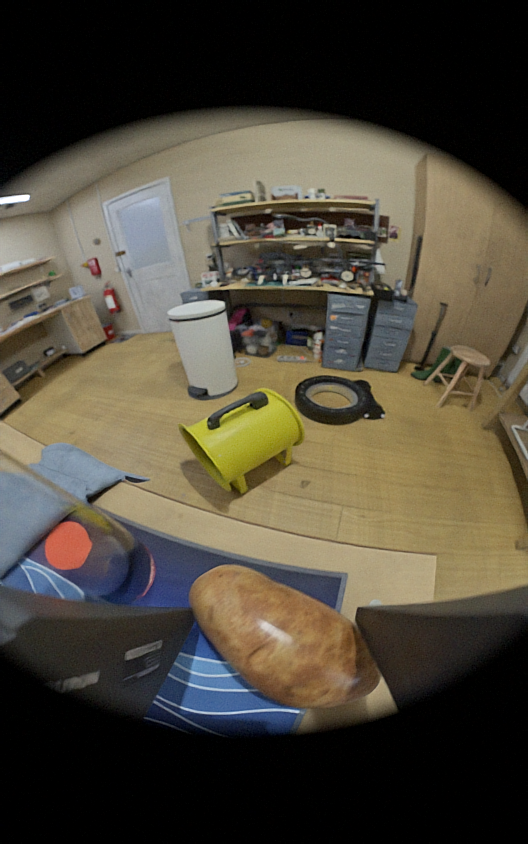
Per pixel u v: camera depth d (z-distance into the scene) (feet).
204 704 0.166
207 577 0.306
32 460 0.664
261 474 3.698
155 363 7.082
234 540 0.456
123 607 0.167
